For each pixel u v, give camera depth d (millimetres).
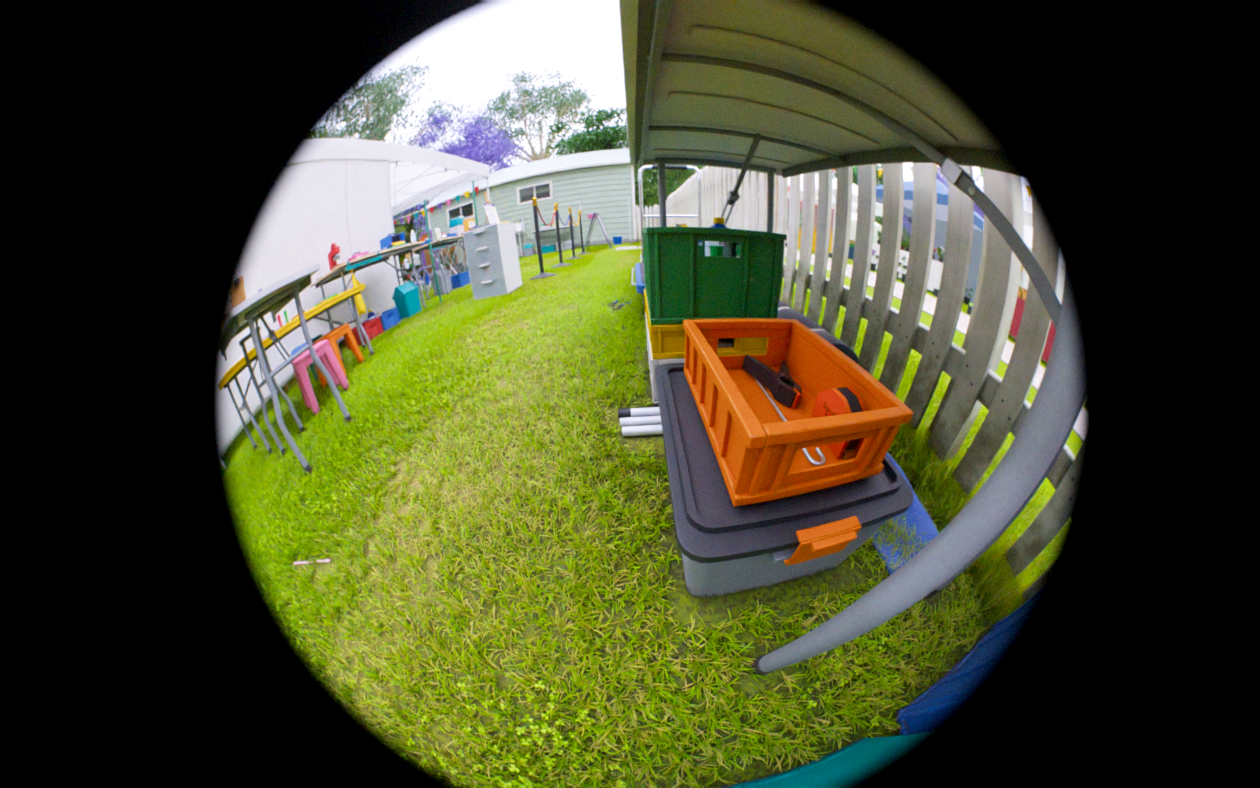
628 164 6227
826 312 910
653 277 574
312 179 652
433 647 235
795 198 929
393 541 387
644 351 1036
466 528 422
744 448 230
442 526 431
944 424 437
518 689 218
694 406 422
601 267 3071
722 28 111
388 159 1557
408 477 517
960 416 387
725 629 310
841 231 719
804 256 983
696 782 112
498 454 613
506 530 446
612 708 218
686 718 197
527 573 377
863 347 734
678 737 176
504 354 1084
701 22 104
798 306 1106
